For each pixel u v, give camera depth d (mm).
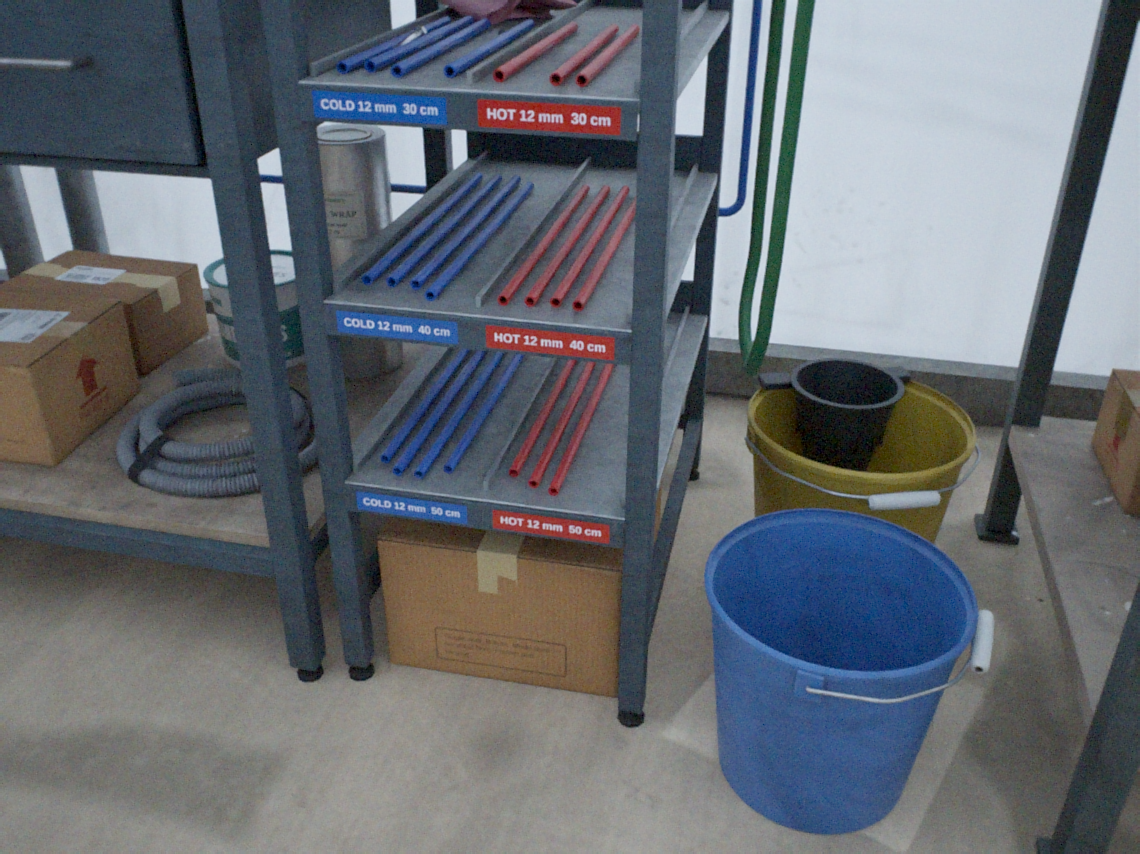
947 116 1744
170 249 2200
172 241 2190
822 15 1715
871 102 1761
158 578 1510
